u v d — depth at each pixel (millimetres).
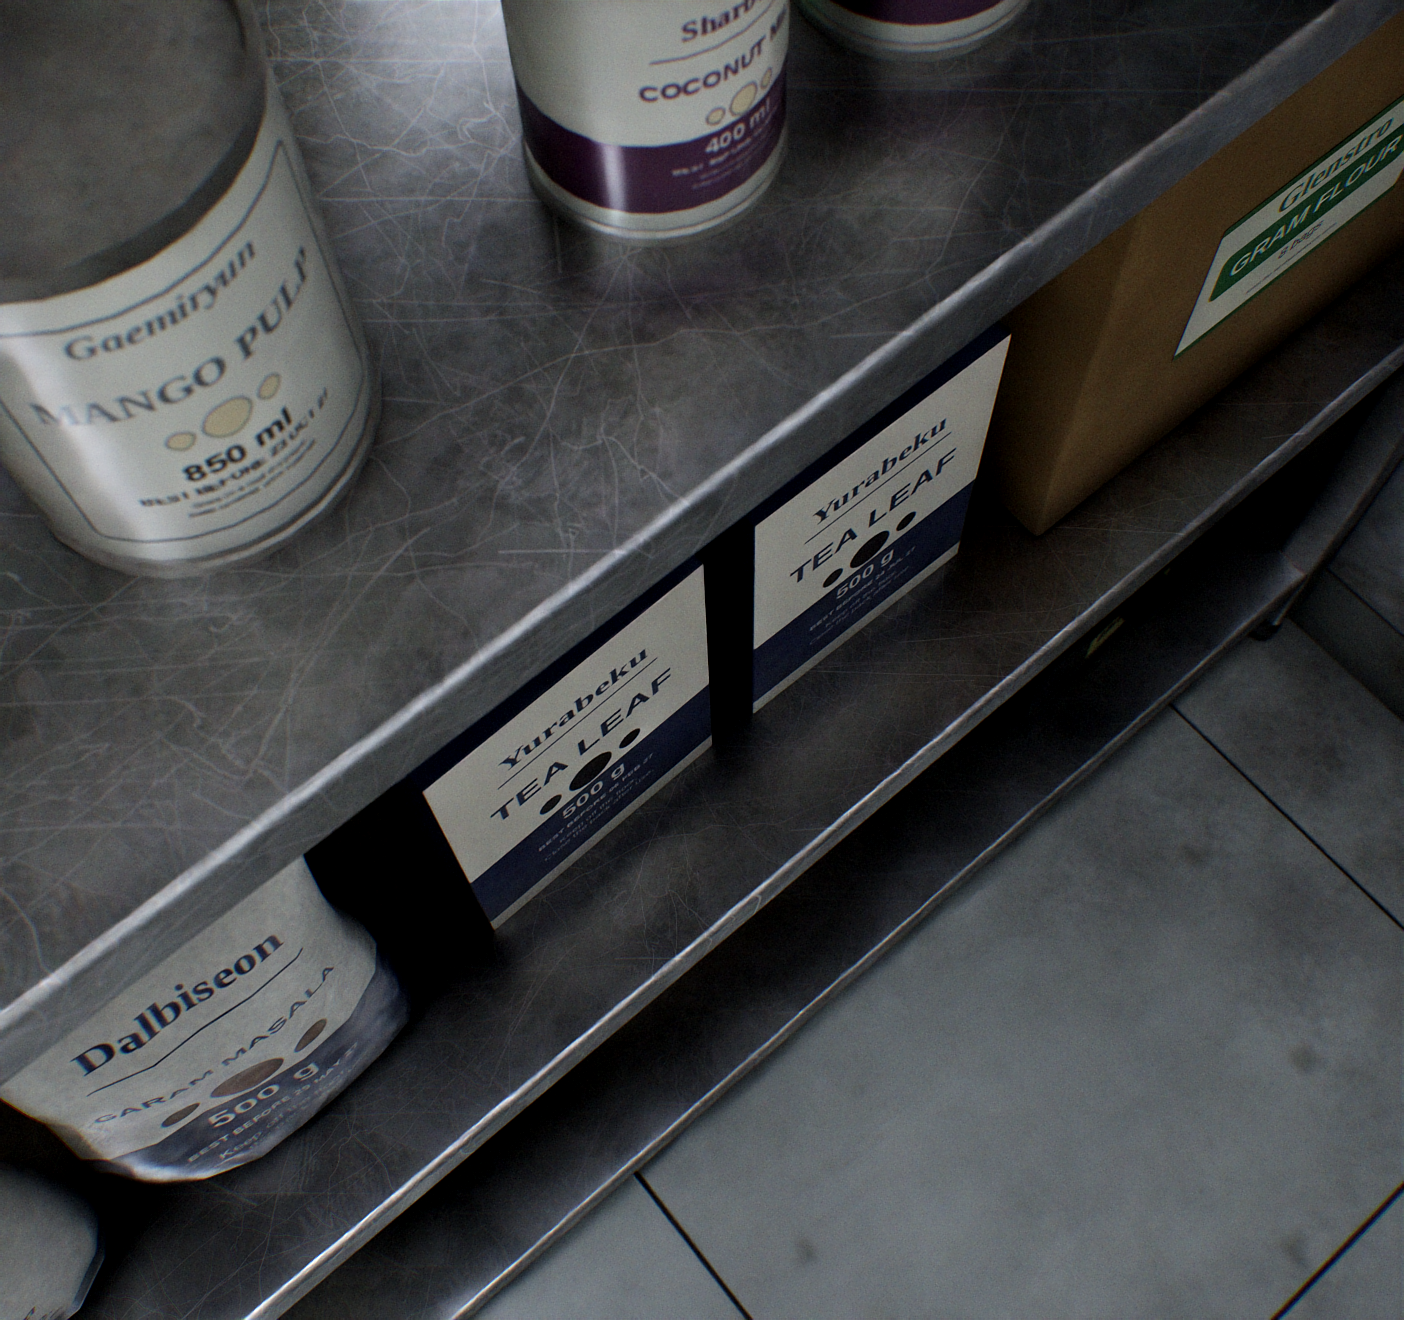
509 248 464
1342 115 719
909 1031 1337
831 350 446
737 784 839
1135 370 788
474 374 447
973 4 472
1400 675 1391
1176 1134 1296
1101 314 712
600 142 428
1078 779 1287
